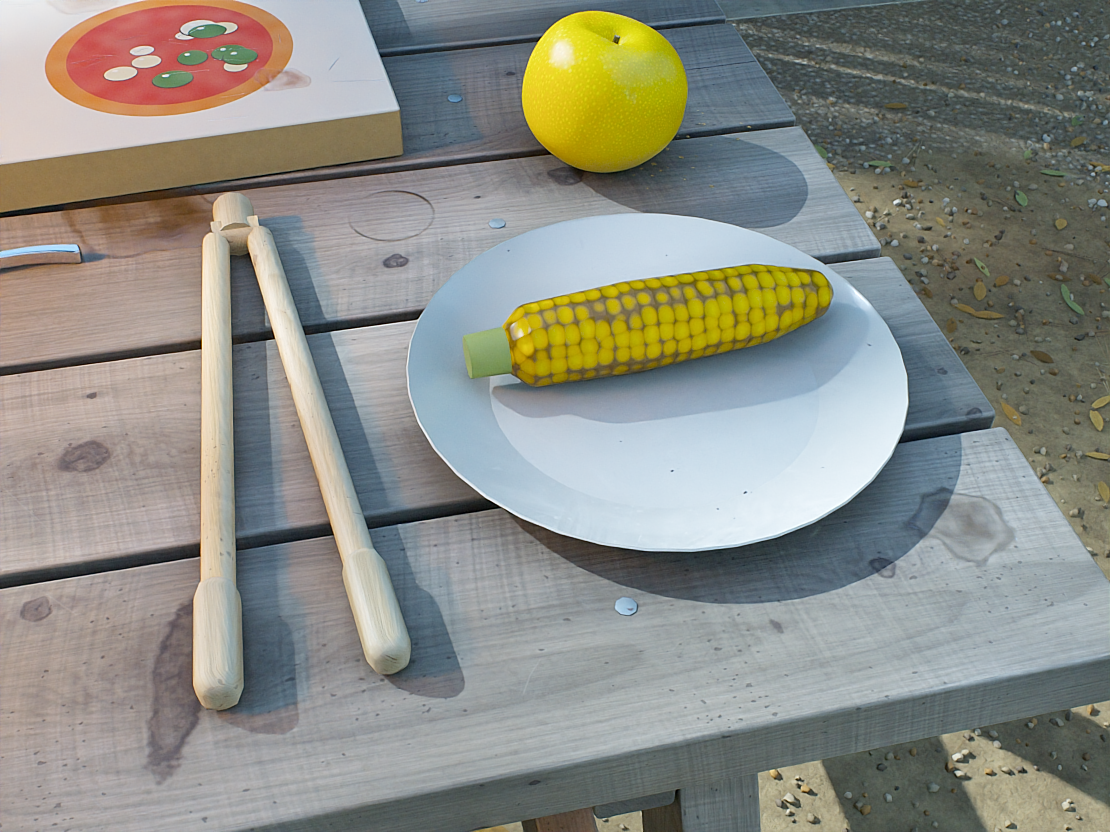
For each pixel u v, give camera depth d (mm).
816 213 770
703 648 544
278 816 487
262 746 508
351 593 541
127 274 718
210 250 705
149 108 776
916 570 576
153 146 754
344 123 778
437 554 579
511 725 516
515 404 643
